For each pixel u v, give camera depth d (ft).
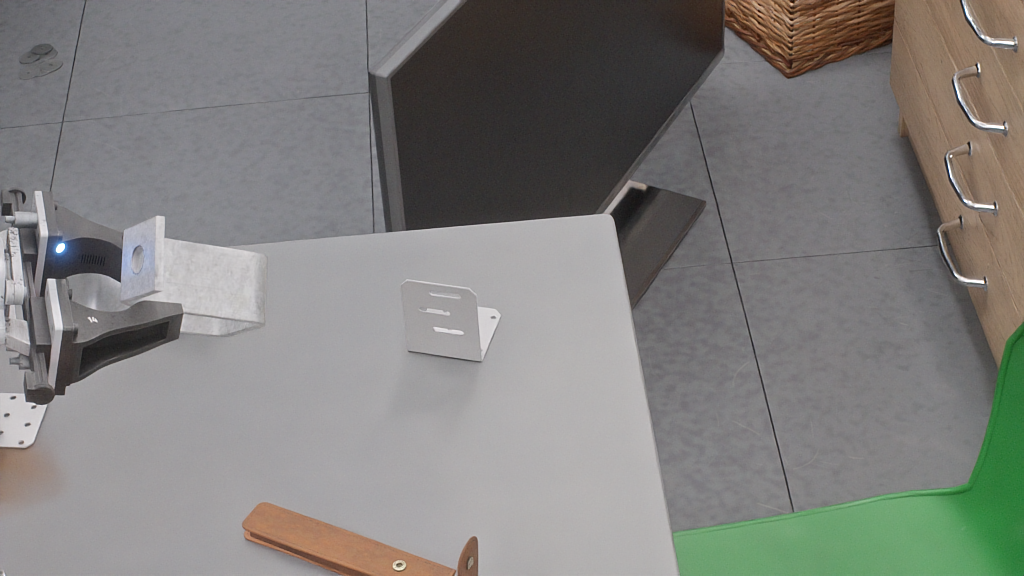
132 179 9.851
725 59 10.380
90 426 4.957
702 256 9.145
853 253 9.104
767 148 9.759
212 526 4.671
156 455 4.866
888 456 8.089
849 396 8.377
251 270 3.610
